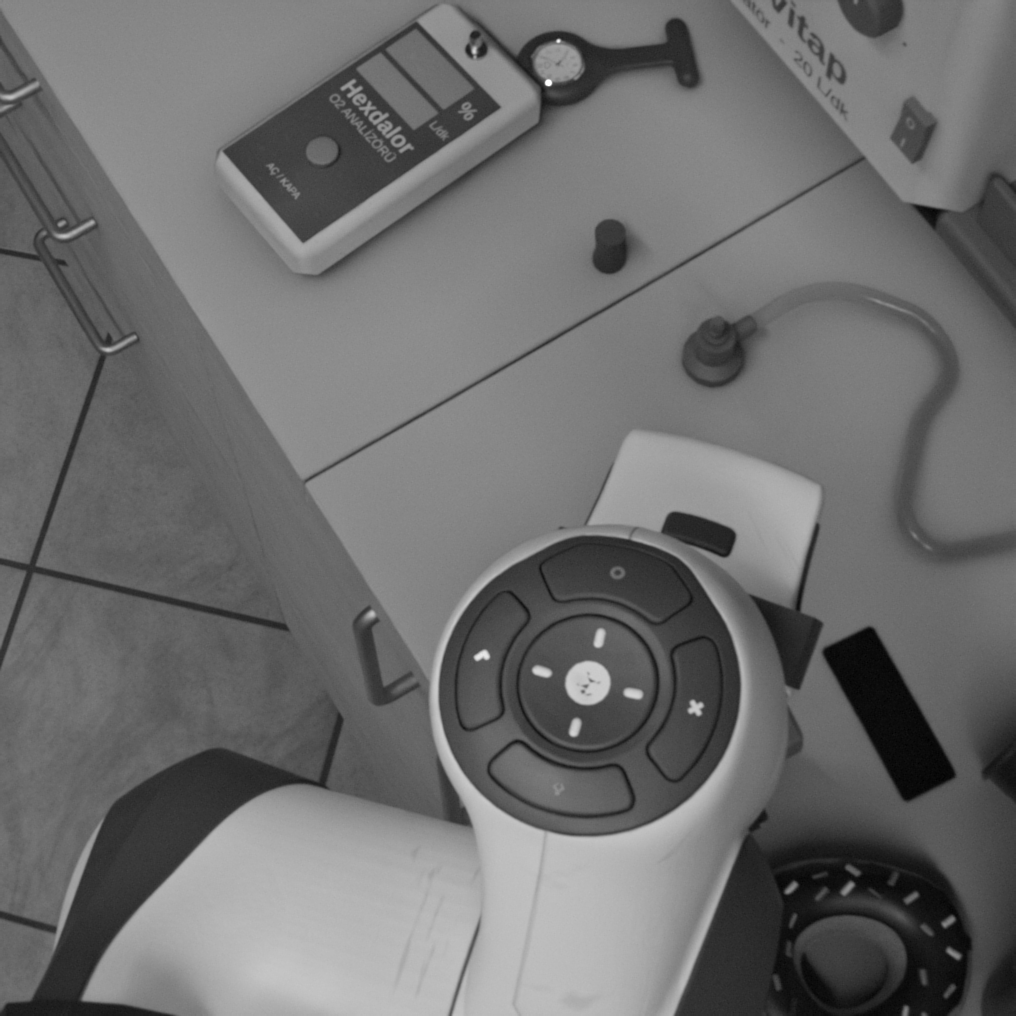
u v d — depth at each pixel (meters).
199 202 1.022
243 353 0.981
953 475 0.891
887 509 0.890
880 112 0.906
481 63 0.993
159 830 0.519
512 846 0.460
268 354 0.978
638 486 0.612
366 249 0.994
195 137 1.040
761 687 0.464
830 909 0.785
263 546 1.596
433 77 0.993
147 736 1.843
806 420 0.916
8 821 1.829
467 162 0.985
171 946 0.494
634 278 0.963
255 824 0.521
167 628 1.887
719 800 0.451
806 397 0.921
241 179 0.989
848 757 0.844
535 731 0.458
